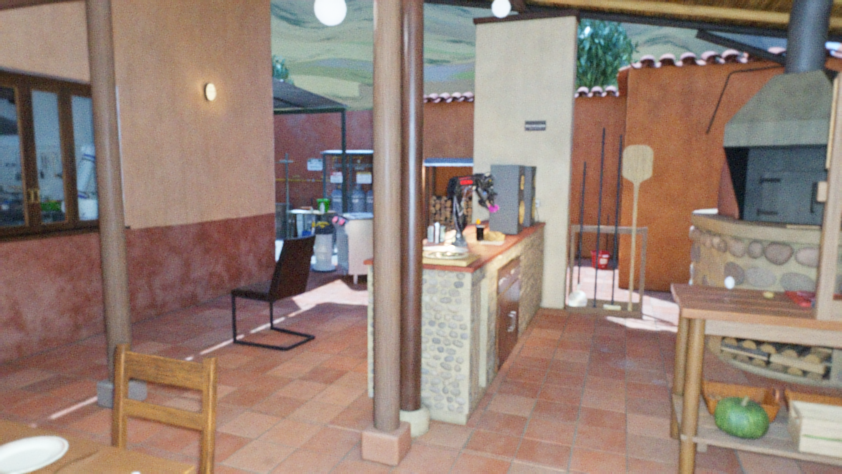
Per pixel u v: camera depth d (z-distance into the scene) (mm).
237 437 3064
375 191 2682
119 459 1412
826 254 2304
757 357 4145
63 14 4484
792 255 3879
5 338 4184
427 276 3187
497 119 5988
